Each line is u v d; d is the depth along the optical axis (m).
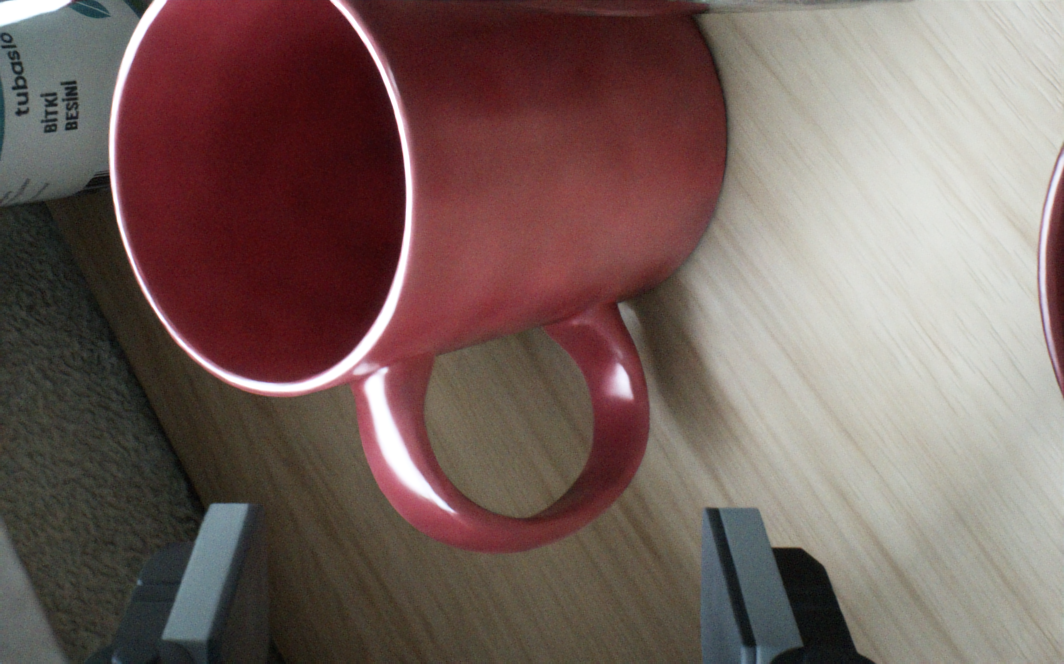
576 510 0.336
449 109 0.301
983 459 0.331
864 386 0.346
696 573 0.375
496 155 0.308
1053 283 0.221
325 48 0.380
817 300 0.352
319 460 0.450
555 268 0.330
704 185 0.359
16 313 0.497
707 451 0.371
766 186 0.359
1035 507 0.324
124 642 0.192
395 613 0.434
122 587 0.457
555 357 0.397
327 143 0.388
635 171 0.339
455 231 0.301
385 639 0.437
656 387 0.379
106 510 0.470
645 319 0.380
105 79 0.454
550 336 0.368
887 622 0.345
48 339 0.497
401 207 0.398
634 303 0.382
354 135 0.394
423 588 0.428
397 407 0.316
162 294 0.340
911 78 0.337
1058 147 0.318
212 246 0.356
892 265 0.341
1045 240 0.221
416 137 0.293
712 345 0.369
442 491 0.314
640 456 0.354
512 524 0.322
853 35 0.344
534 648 0.405
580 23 0.339
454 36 0.311
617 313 0.365
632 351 0.364
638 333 0.382
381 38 0.298
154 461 0.490
